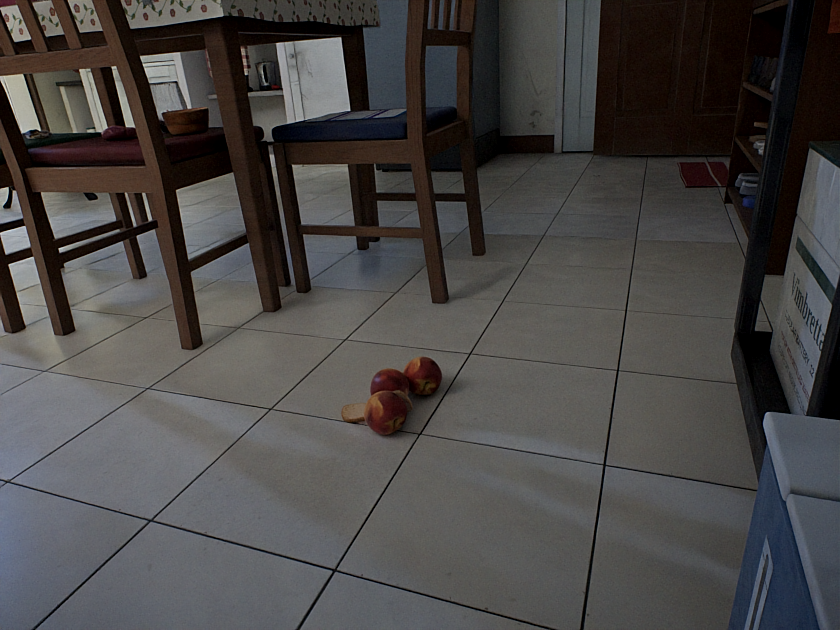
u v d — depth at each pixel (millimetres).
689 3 2876
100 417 1094
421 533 770
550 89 3477
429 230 1421
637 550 721
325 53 3422
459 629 637
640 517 771
